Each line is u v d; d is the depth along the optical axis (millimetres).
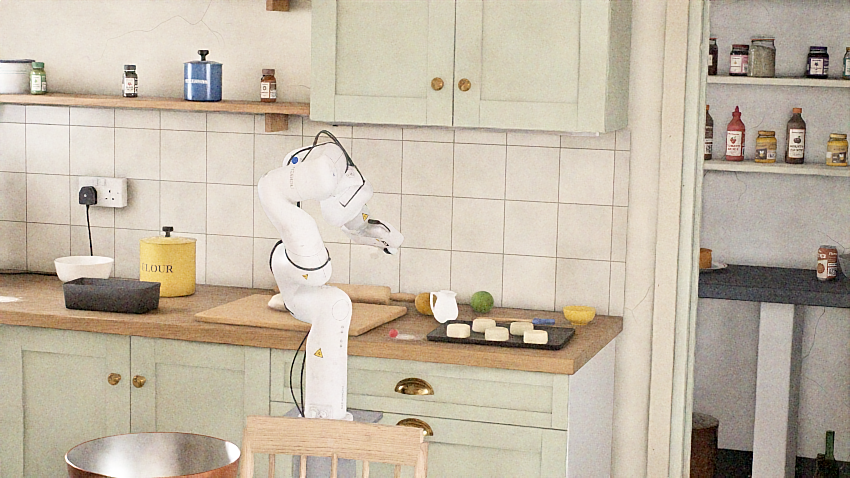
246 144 4678
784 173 5711
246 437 3319
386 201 4564
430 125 4179
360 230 4084
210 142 4713
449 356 3910
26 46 4878
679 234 4325
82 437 4309
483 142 4455
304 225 3577
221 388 4162
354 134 4570
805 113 5668
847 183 5651
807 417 5790
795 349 5479
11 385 4349
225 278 4750
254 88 4661
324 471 3669
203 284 4774
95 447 2959
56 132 4867
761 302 5342
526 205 4438
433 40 4148
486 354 3880
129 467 3004
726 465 5905
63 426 4323
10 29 4889
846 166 5551
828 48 5615
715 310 5845
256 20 4631
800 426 5801
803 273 5614
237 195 4706
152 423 4228
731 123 5662
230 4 4649
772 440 5382
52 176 4890
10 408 4359
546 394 3892
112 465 2985
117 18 4770
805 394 5783
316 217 4637
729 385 5863
